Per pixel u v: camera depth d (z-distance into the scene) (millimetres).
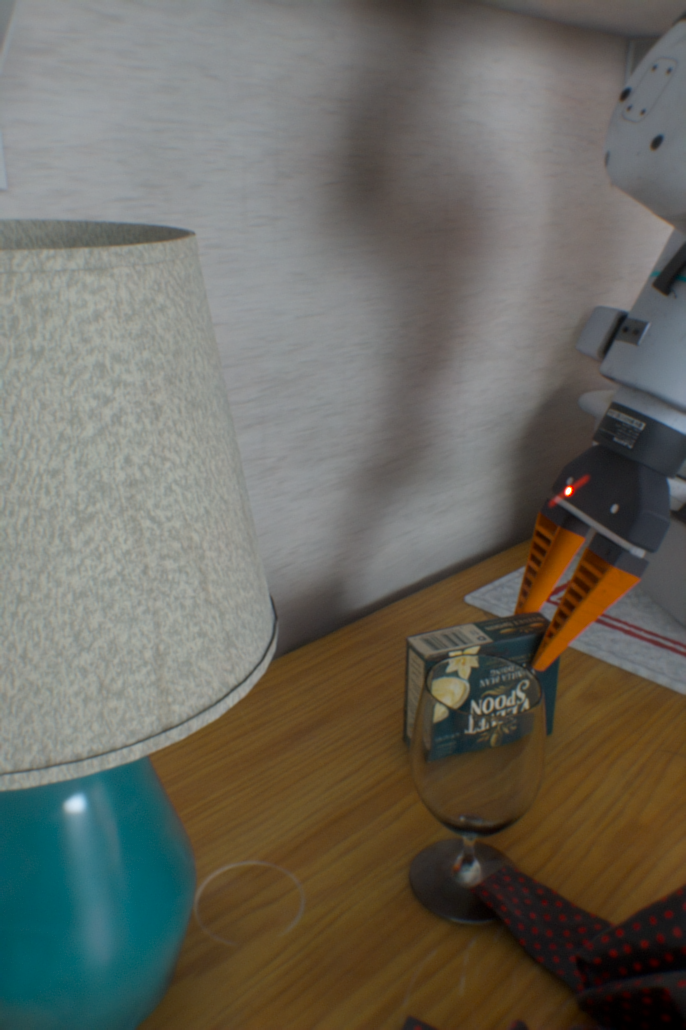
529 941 488
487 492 977
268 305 686
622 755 652
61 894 384
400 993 461
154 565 312
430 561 935
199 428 328
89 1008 399
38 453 283
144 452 305
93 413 291
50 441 284
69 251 278
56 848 383
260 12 611
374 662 766
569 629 613
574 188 940
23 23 504
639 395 595
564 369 1024
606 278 1036
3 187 517
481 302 878
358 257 741
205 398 332
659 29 871
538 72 845
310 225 694
